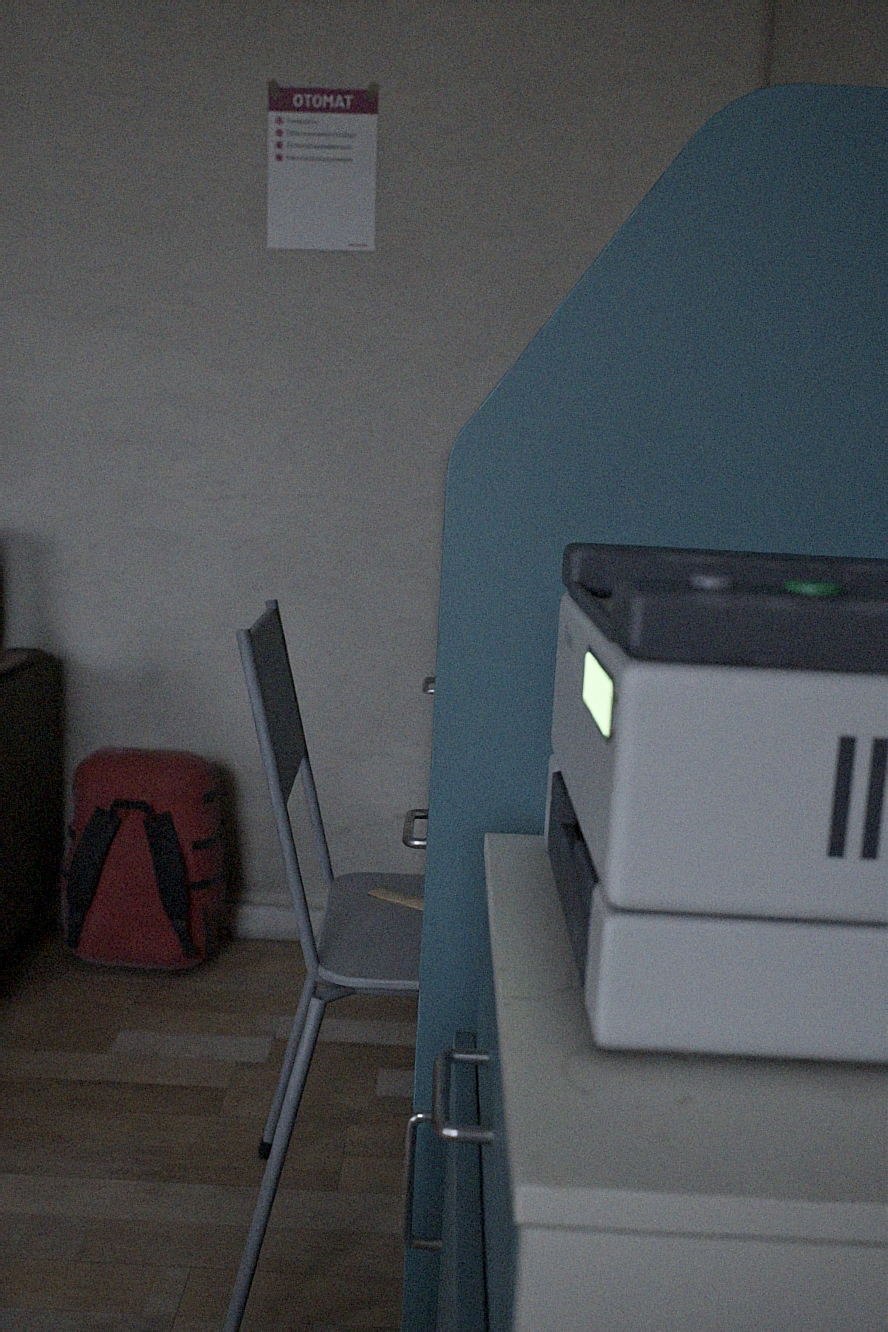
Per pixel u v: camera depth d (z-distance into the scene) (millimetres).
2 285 2578
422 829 2741
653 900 641
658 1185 541
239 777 2727
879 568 918
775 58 2449
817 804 632
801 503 1024
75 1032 2282
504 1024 689
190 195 2549
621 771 633
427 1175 1114
